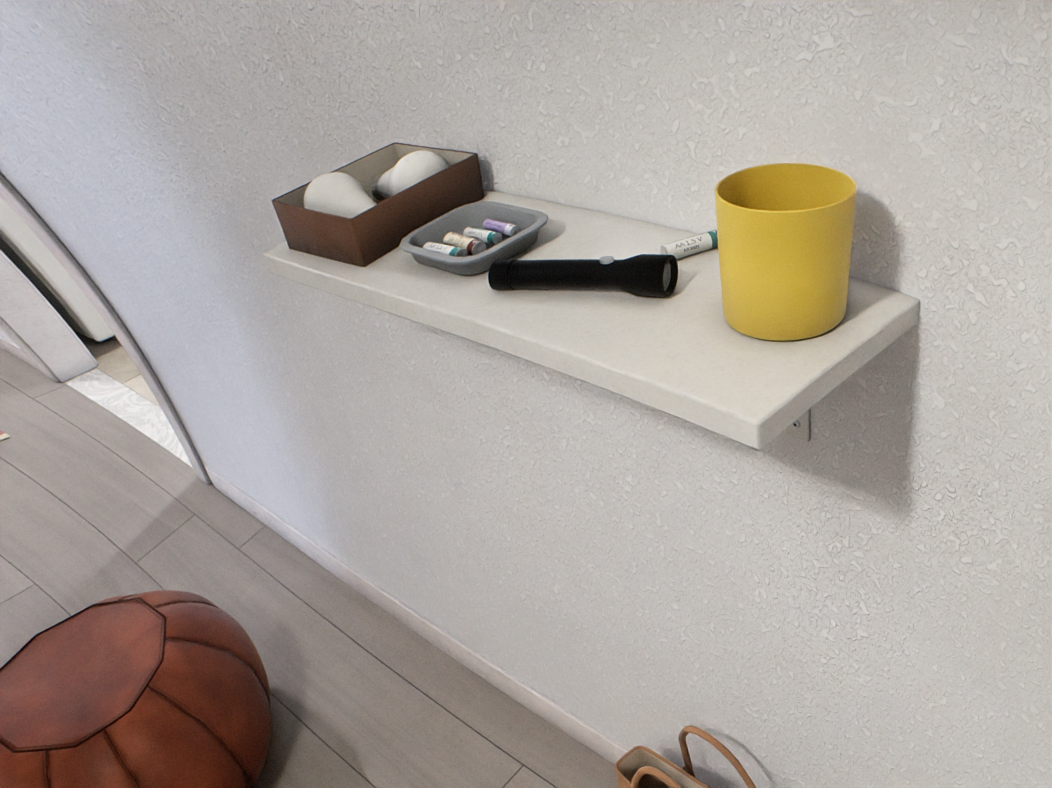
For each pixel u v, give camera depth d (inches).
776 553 37.70
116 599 52.65
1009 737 37.72
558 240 27.77
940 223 23.52
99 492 77.73
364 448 52.32
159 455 81.30
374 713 63.34
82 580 70.38
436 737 62.47
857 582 36.26
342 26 28.44
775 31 21.10
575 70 25.00
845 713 42.99
